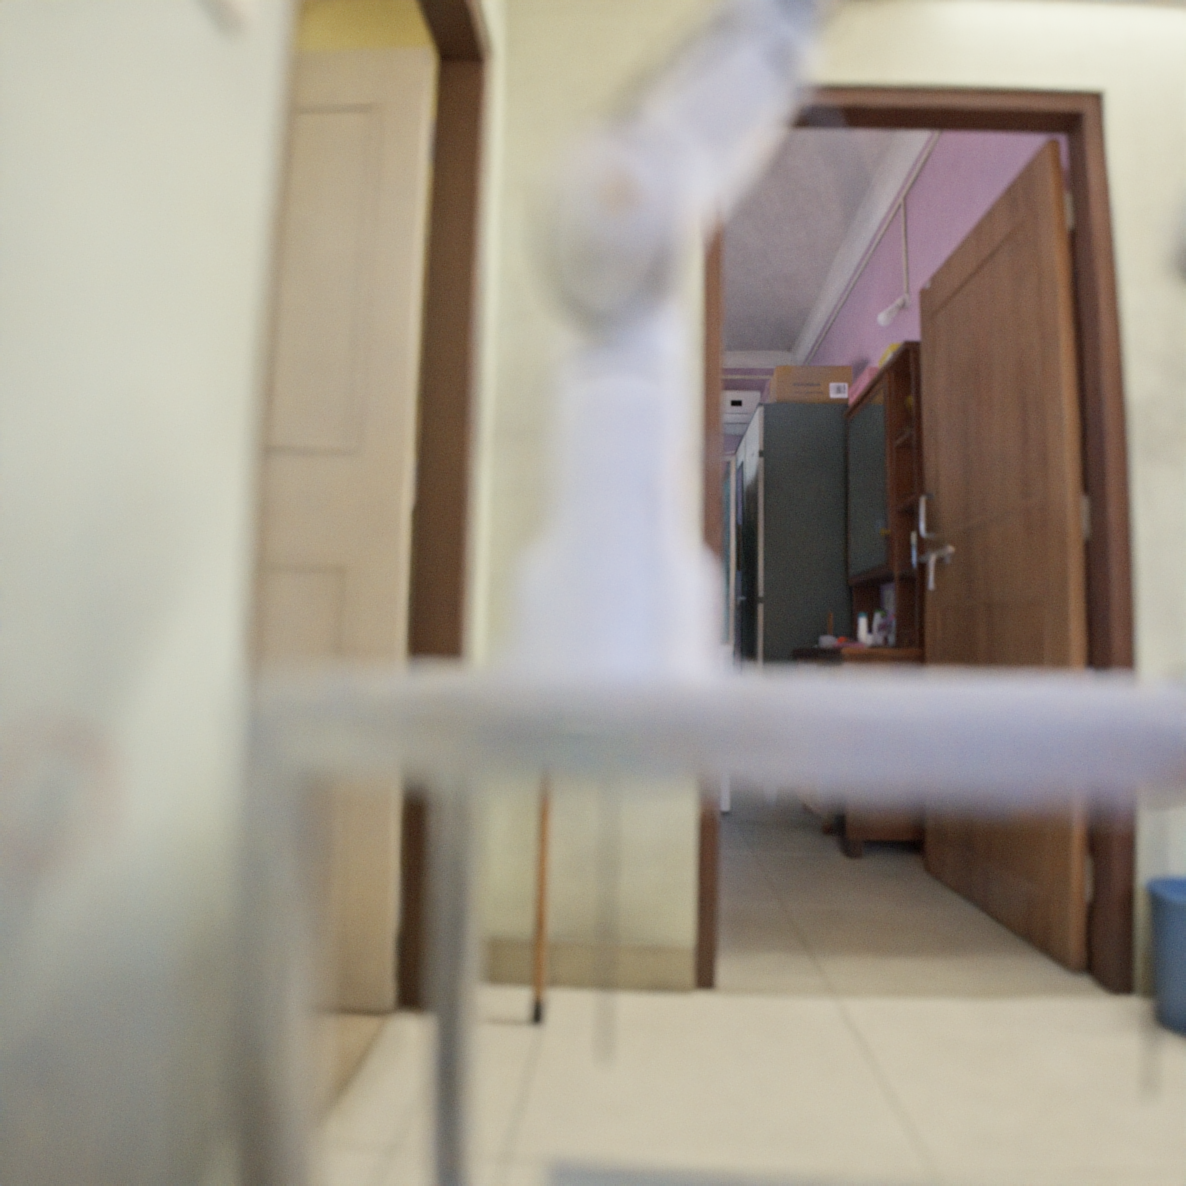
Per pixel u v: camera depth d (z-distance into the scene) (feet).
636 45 5.867
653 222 1.674
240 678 1.437
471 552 5.307
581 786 1.339
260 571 5.090
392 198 5.251
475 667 2.484
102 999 1.569
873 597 11.966
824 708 1.284
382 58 5.331
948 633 8.014
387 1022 4.799
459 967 2.489
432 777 1.378
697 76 1.887
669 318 2.082
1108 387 5.513
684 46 1.943
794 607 12.379
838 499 12.458
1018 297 6.600
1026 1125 3.729
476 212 5.313
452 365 5.243
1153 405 5.433
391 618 5.045
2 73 1.251
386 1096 3.969
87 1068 1.514
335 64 5.337
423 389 5.284
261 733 1.448
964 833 7.499
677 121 1.826
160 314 1.752
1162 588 5.339
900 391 10.128
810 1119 3.830
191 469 1.902
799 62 1.970
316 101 5.320
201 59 1.855
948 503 8.064
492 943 5.414
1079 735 1.230
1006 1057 4.418
